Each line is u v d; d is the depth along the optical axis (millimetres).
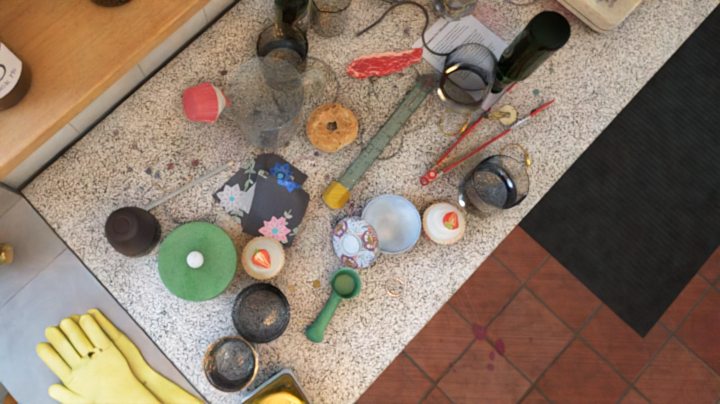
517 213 1007
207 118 1008
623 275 1861
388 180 1022
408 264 984
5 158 616
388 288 973
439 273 980
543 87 1069
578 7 1068
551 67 1079
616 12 1046
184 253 890
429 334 1818
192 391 928
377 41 1092
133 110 1054
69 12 662
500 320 1829
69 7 663
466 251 990
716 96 2024
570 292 1852
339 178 1023
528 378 1786
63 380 913
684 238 1892
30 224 997
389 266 983
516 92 1066
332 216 1005
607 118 1054
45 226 996
